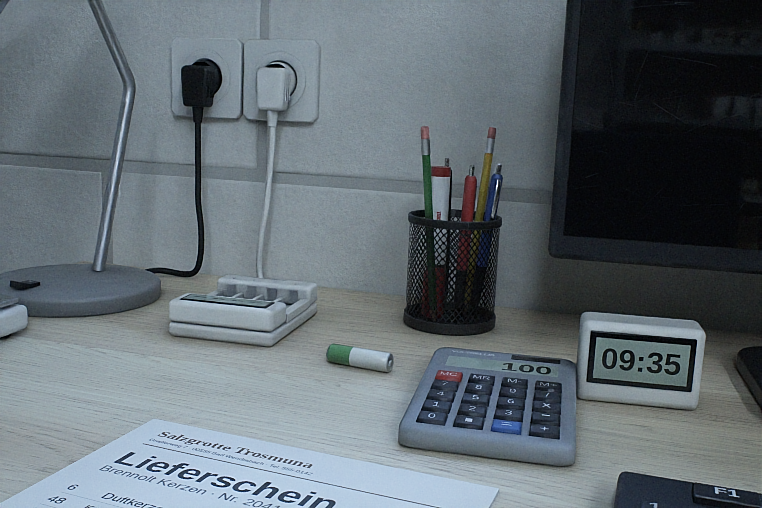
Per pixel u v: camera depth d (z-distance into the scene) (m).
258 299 0.734
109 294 0.735
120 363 0.602
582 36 0.581
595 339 0.554
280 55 0.846
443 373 0.550
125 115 0.814
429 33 0.809
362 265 0.867
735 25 0.558
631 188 0.590
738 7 0.556
